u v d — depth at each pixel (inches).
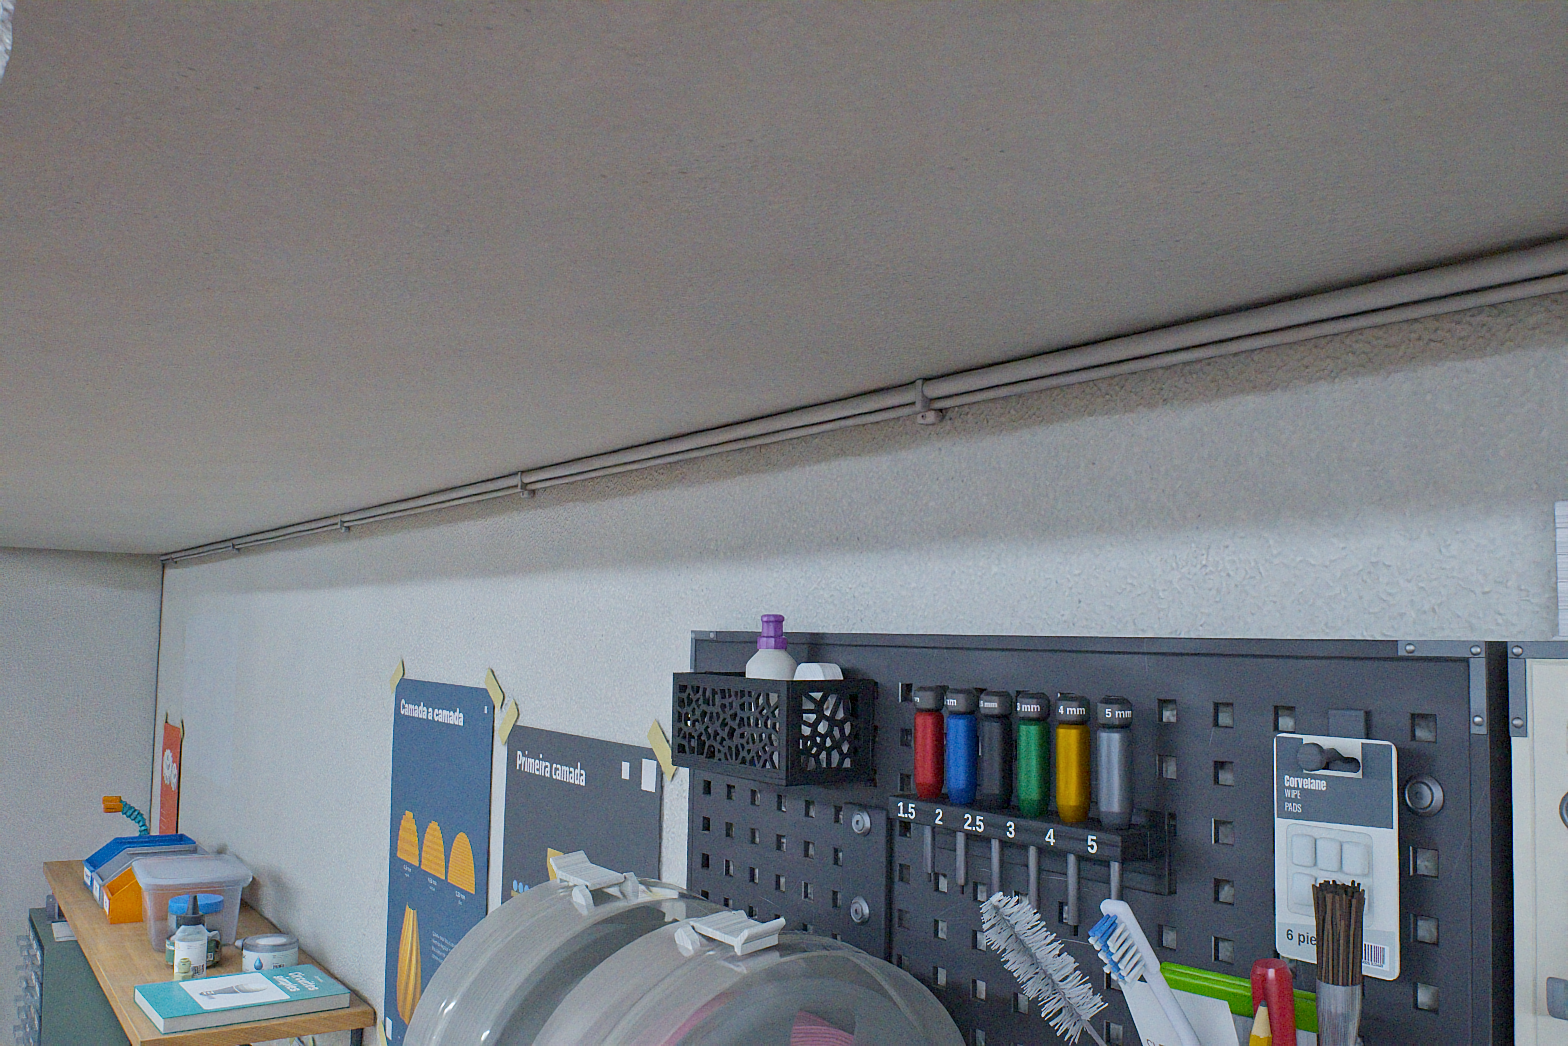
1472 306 19.05
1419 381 19.93
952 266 20.45
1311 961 19.28
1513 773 17.48
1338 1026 16.55
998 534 27.45
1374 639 20.26
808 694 28.05
